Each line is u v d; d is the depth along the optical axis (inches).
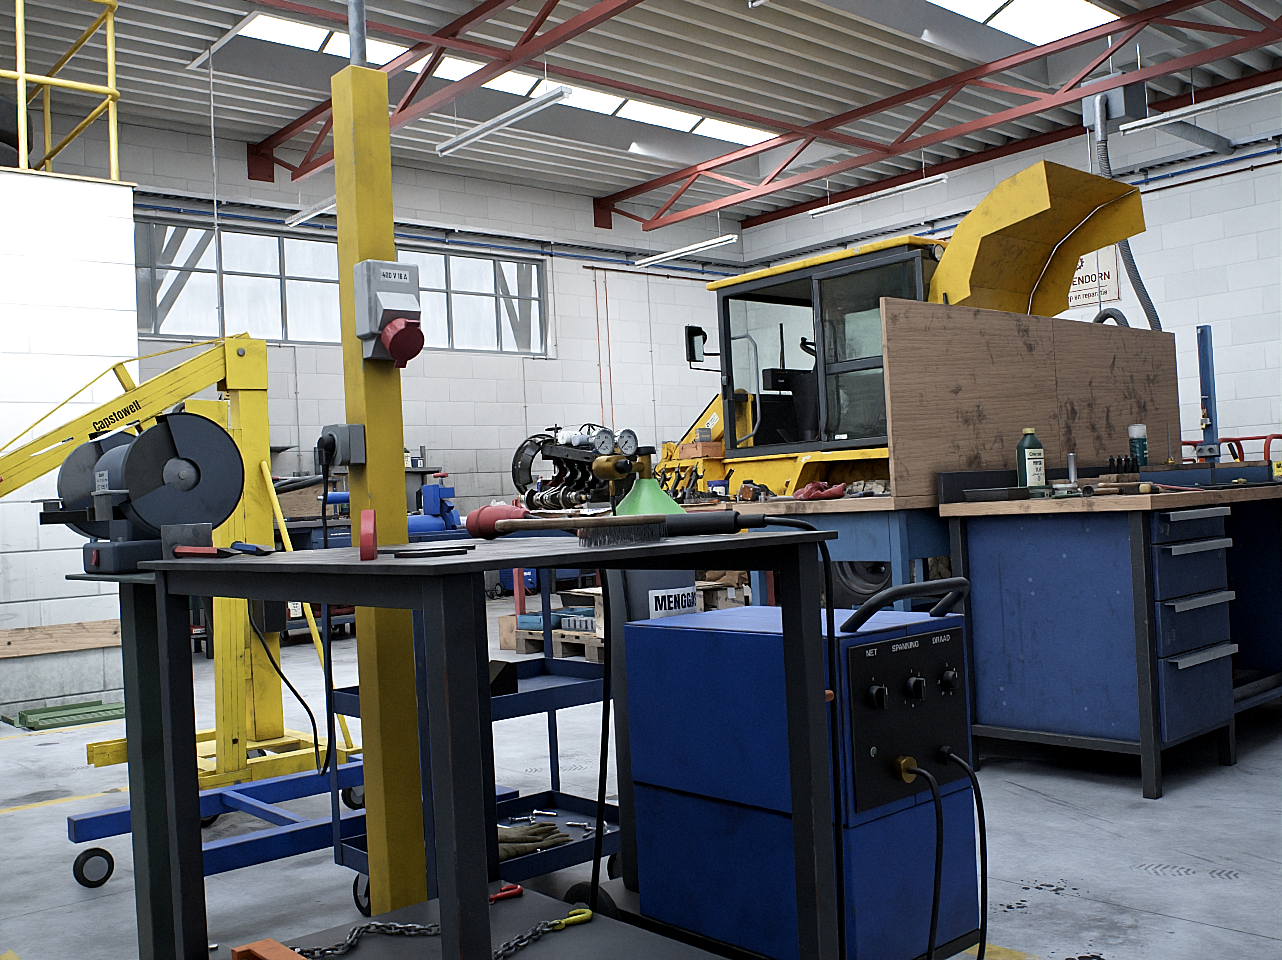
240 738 136.48
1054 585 142.02
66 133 404.49
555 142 470.40
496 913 81.55
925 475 151.00
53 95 388.96
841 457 308.51
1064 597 141.08
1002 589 147.32
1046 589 142.82
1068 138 482.11
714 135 515.66
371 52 405.17
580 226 550.11
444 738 49.92
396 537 89.30
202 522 85.82
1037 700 144.08
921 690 77.42
